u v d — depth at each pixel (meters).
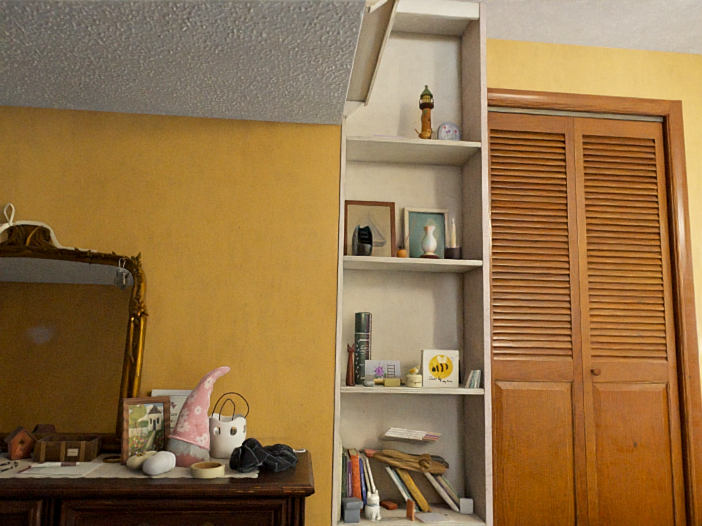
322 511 1.926
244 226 2.038
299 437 1.953
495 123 2.504
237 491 1.449
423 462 2.059
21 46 1.594
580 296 2.429
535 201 2.475
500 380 2.344
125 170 2.024
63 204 1.986
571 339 2.402
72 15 1.432
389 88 2.442
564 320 2.411
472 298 2.216
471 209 2.270
